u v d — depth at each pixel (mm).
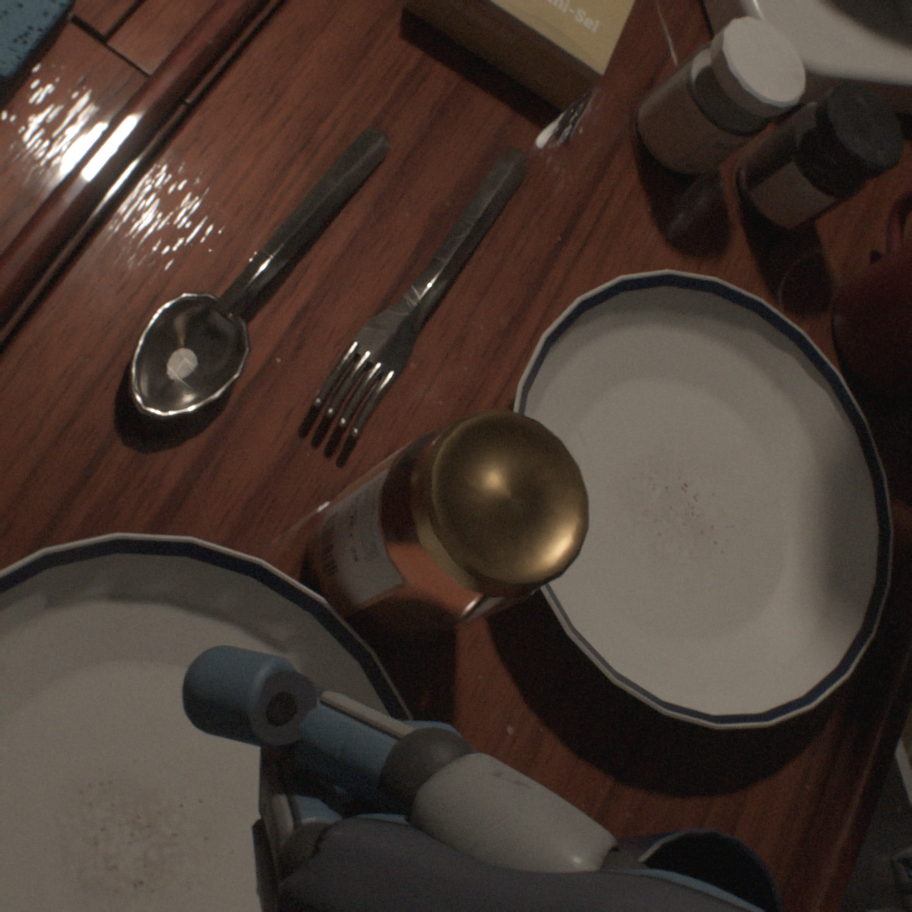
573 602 613
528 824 211
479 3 656
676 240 714
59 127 576
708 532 665
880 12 791
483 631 600
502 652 602
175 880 507
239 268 596
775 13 744
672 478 664
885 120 688
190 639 533
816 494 695
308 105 636
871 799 633
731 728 601
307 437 589
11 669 497
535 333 657
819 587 678
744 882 536
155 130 596
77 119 581
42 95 576
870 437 688
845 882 614
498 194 658
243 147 614
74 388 548
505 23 662
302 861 220
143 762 515
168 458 558
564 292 671
